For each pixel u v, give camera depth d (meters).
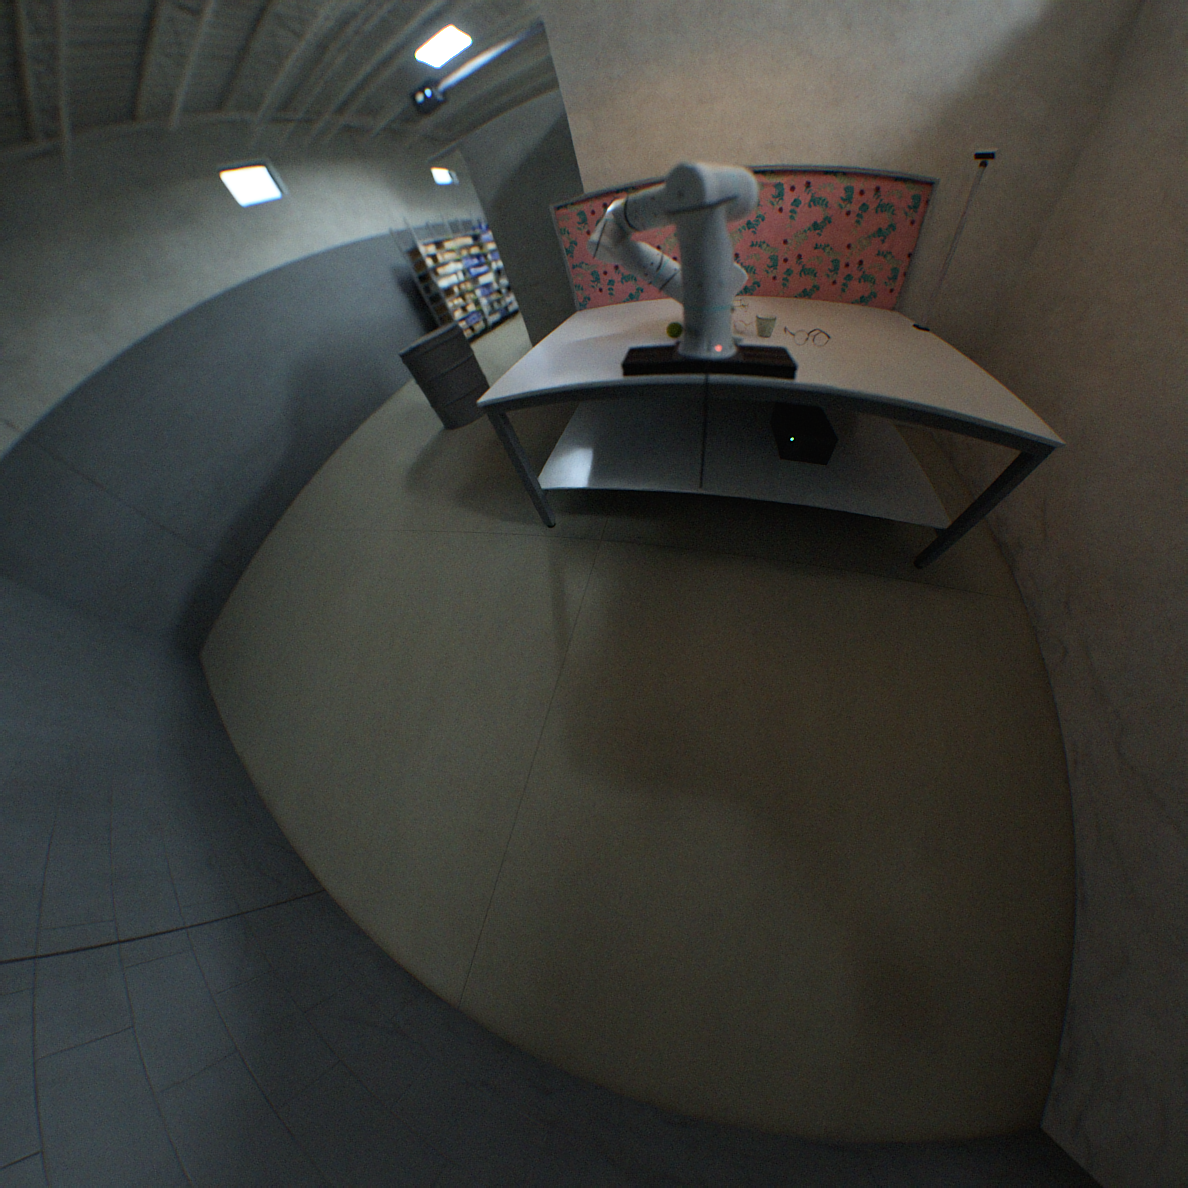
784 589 1.024
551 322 2.622
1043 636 0.522
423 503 1.921
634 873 0.689
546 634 1.180
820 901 0.497
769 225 0.731
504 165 1.208
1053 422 0.420
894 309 0.780
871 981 0.308
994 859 0.331
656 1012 0.428
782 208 0.646
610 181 0.748
